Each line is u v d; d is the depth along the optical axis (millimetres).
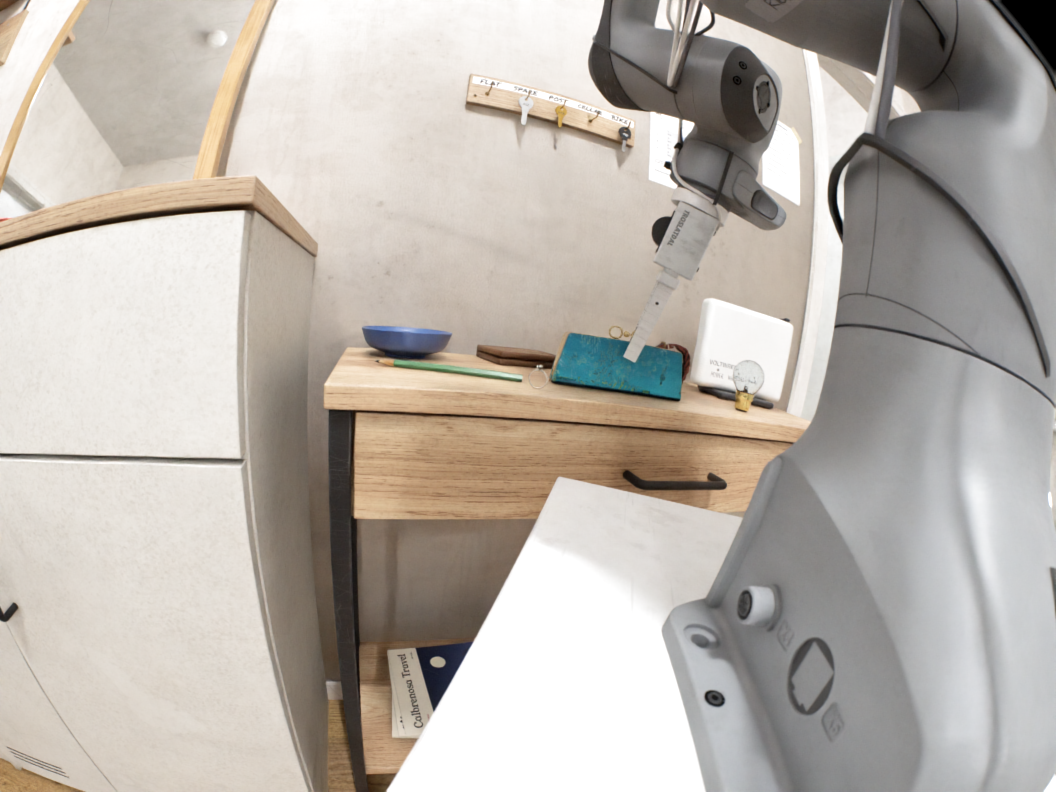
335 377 372
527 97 519
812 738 79
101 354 249
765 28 89
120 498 291
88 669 340
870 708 62
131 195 209
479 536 830
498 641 158
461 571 851
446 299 658
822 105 592
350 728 502
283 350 436
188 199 224
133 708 372
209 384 281
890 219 77
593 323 722
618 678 142
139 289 241
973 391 61
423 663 775
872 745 56
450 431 385
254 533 351
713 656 139
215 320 265
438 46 485
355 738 512
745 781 86
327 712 847
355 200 570
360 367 441
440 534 810
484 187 601
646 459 442
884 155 69
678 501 475
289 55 442
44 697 340
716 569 220
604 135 583
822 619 94
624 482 446
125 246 226
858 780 54
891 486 82
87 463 274
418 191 584
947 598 54
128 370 260
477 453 398
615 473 439
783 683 103
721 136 287
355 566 751
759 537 144
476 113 548
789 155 652
